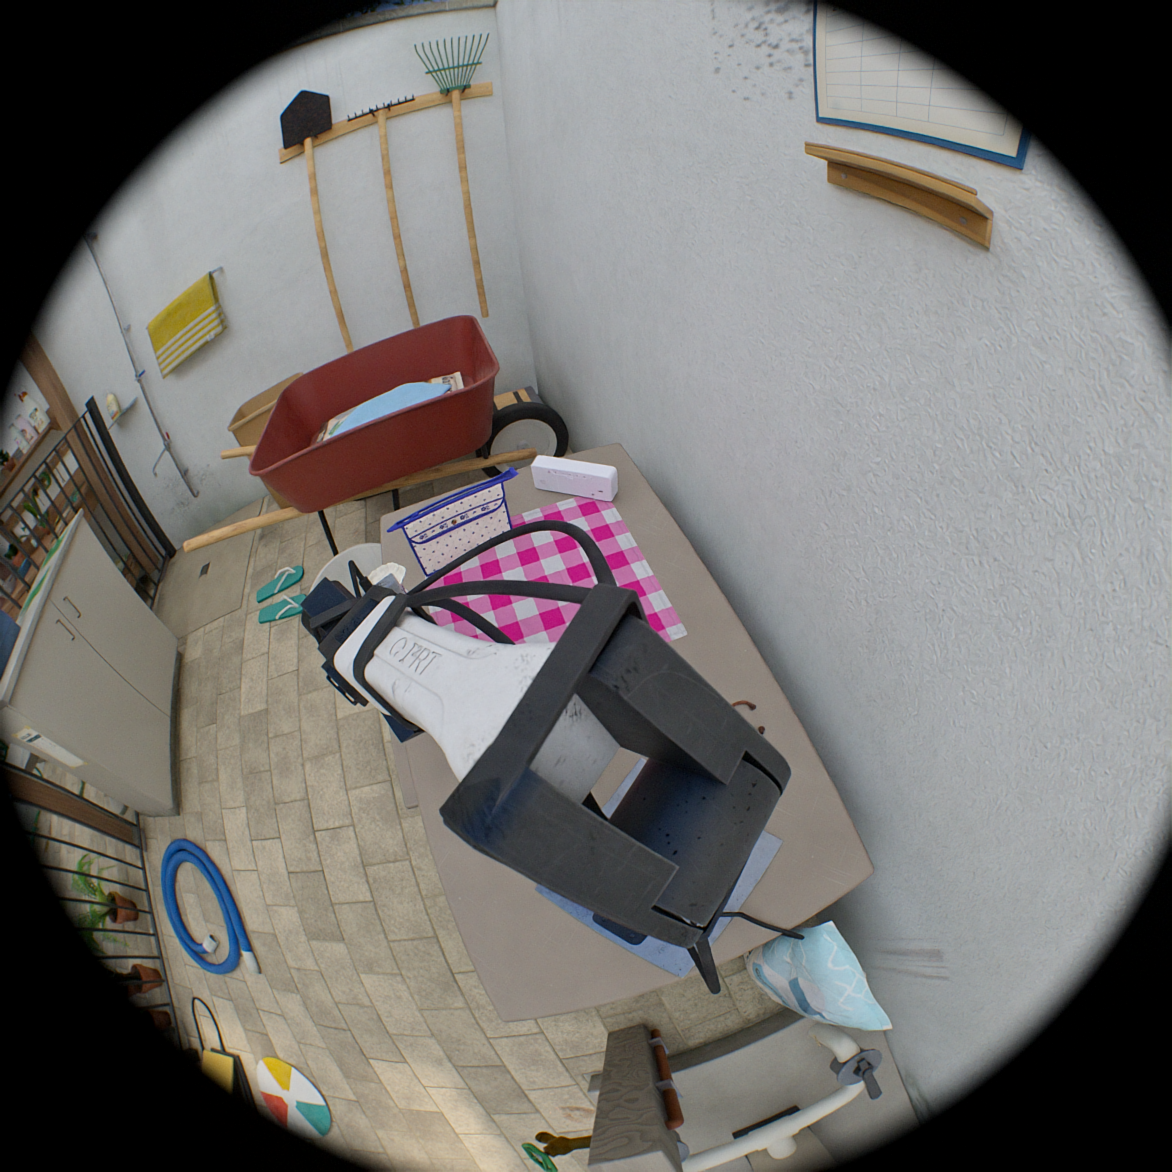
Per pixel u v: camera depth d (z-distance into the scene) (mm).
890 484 397
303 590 1472
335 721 1167
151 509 1441
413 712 182
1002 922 216
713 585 727
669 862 135
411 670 198
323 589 344
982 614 312
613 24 207
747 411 607
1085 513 161
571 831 124
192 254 683
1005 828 267
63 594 475
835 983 370
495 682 165
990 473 262
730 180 371
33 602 342
